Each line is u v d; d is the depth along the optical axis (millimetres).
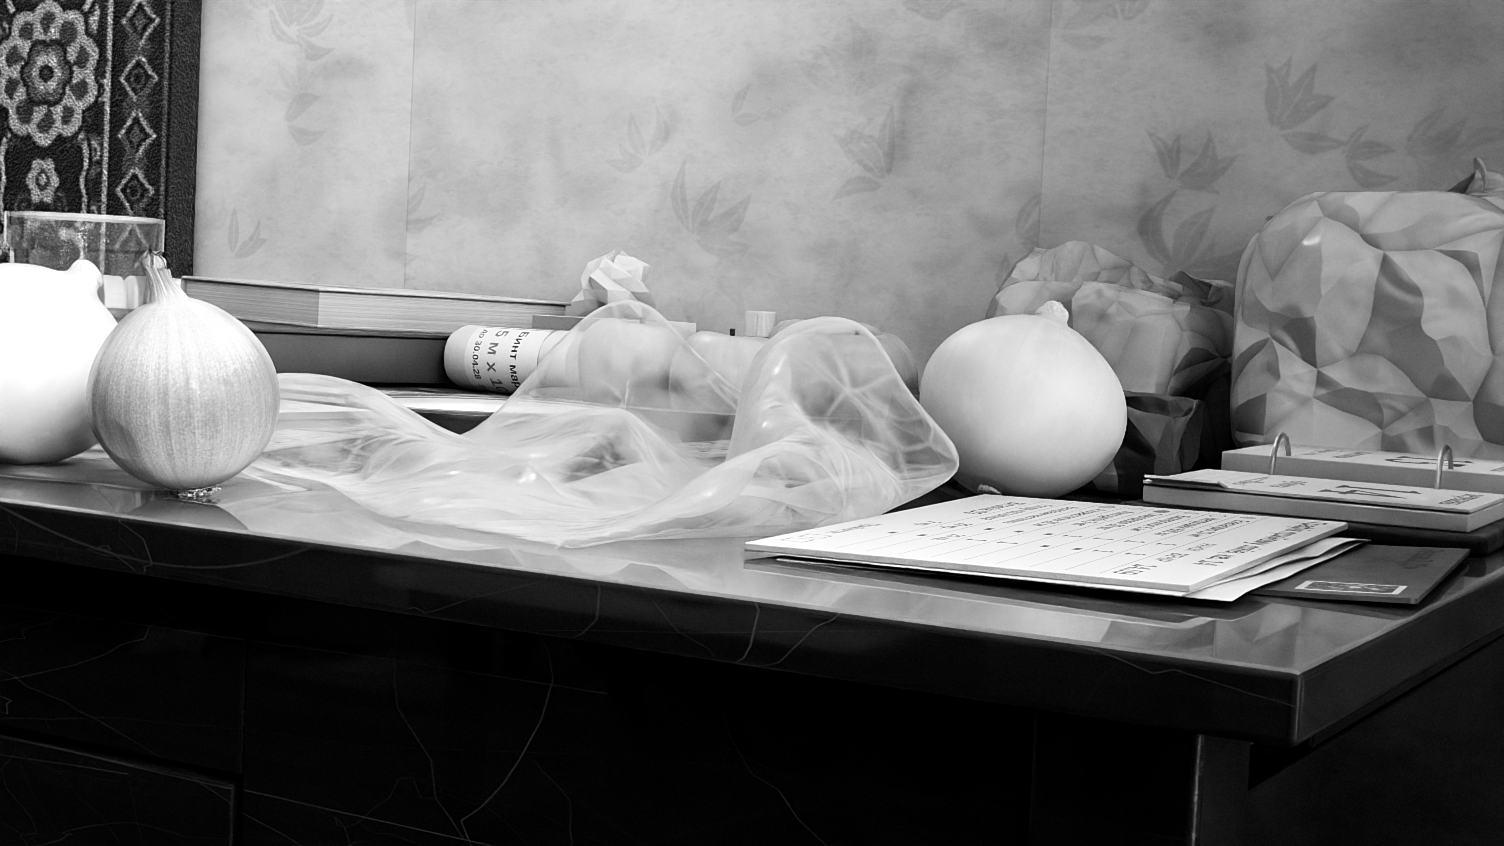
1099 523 788
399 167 1690
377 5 1696
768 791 650
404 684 719
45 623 802
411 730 718
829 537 721
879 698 631
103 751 793
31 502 752
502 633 698
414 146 1682
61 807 798
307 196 1737
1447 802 890
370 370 1376
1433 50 1298
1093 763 594
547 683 690
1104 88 1401
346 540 690
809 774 643
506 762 699
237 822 759
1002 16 1435
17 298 840
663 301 1573
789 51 1515
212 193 1788
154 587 774
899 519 782
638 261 1463
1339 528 805
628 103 1583
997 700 571
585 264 1606
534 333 1366
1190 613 620
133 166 1815
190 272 1793
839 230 1500
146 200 1808
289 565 691
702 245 1555
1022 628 576
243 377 778
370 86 1702
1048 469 899
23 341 834
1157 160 1385
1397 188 1310
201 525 712
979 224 1447
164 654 772
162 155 1798
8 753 811
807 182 1511
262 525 718
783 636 602
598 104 1596
